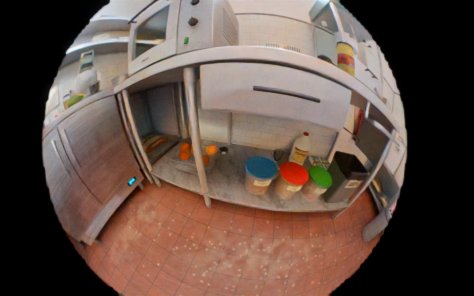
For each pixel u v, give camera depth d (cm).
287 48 37.2
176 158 81.5
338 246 22.4
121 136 51.2
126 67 74.4
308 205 47.5
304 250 35.0
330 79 16.2
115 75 64.8
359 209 35.7
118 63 60.9
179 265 33.3
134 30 23.9
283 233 51.2
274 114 26.8
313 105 21.7
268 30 50.9
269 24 47.0
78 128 19.1
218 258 40.8
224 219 65.3
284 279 21.2
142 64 35.8
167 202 73.7
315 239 38.7
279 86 22.8
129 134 60.6
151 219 57.8
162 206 69.7
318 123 23.3
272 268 30.9
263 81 23.5
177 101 109.3
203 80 27.6
